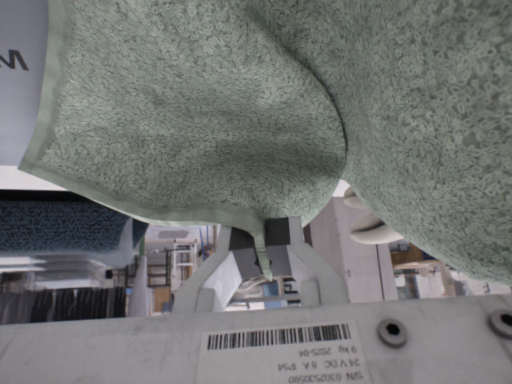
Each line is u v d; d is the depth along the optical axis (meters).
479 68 0.077
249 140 0.184
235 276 0.124
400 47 0.092
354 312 0.080
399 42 0.092
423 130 0.096
